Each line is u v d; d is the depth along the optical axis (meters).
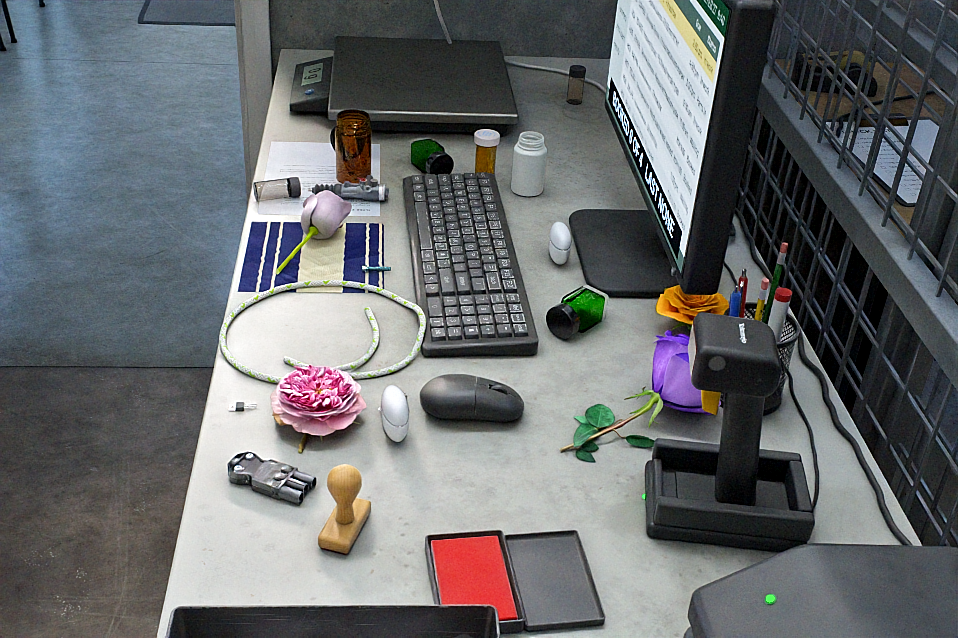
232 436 1.144
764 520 1.028
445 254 1.436
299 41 2.121
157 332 2.846
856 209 1.310
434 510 1.071
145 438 2.501
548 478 1.119
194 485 1.079
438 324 1.302
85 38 4.538
